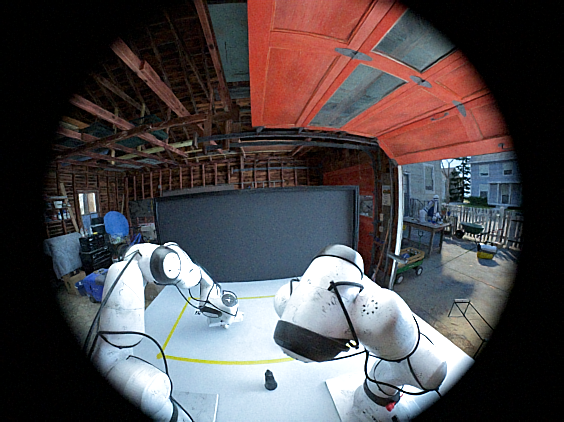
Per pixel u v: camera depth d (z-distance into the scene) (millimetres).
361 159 2969
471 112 663
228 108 1628
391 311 177
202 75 2367
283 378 486
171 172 4615
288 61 672
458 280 1885
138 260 324
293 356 180
